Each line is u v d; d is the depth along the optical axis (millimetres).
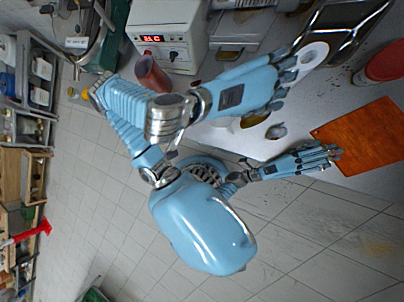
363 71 430
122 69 910
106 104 396
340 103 500
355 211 960
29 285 4637
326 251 1067
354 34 448
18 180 2737
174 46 544
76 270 3147
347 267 1027
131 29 541
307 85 531
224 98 264
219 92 260
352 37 450
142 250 2023
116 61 896
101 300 2425
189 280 1721
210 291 1607
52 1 635
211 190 288
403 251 891
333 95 505
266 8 444
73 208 2740
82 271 3018
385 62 400
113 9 723
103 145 2031
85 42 673
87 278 2965
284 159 548
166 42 537
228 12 471
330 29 480
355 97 482
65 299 3761
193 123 286
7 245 2981
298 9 486
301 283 1179
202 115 266
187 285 1748
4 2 1373
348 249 1009
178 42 516
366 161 489
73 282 3333
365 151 487
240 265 261
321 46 372
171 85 758
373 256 956
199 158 1217
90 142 2157
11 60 1873
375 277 969
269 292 1310
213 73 671
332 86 502
